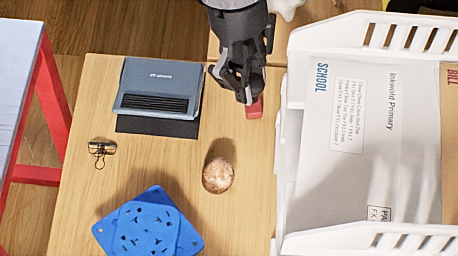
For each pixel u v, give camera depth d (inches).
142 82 40.55
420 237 28.21
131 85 40.34
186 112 38.86
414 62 34.94
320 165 32.03
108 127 41.51
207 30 80.92
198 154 40.88
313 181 31.64
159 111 38.86
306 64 34.67
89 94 42.53
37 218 69.49
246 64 38.26
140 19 81.37
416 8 44.58
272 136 41.59
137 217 36.93
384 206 31.16
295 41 34.45
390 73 34.48
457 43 33.78
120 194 39.53
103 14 81.55
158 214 37.04
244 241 38.48
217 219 39.03
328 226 30.62
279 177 39.66
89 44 79.51
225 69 37.04
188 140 41.28
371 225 27.50
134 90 40.09
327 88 33.96
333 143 32.58
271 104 42.61
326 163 32.08
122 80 40.58
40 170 63.02
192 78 40.98
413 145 32.73
